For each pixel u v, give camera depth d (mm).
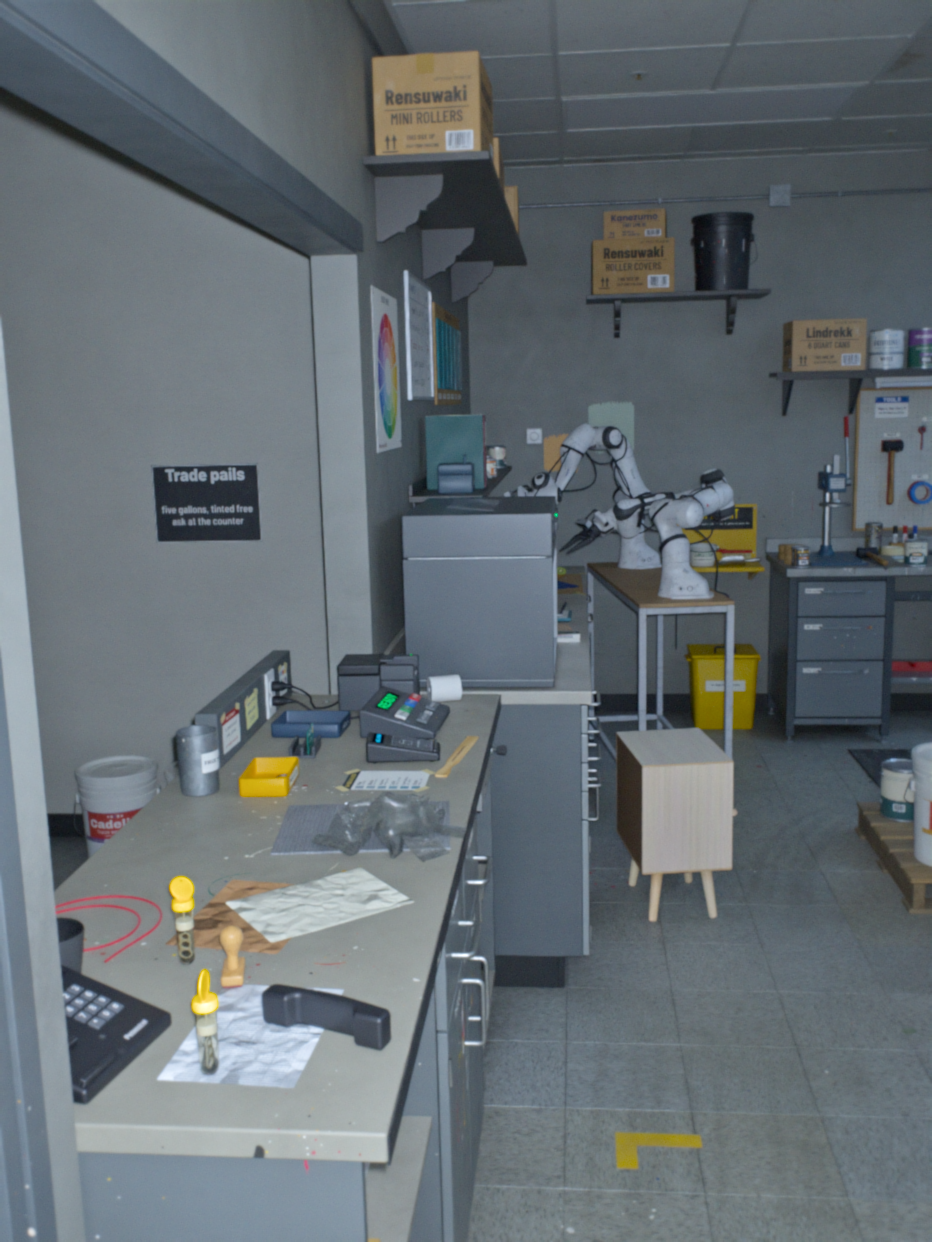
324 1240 1329
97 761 4637
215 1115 1337
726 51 4166
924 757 4055
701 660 6111
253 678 2928
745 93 4745
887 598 5743
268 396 4461
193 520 4571
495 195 3702
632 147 5709
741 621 6456
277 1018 1518
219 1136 1313
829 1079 3000
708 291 5838
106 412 4527
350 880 1987
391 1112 1336
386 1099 1359
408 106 3225
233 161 1941
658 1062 3096
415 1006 1568
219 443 4510
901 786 4427
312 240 2793
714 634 6482
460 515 3292
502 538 3293
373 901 1901
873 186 6000
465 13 3689
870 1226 2467
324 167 2688
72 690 4742
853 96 4818
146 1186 1337
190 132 1731
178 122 1669
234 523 4559
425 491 4202
